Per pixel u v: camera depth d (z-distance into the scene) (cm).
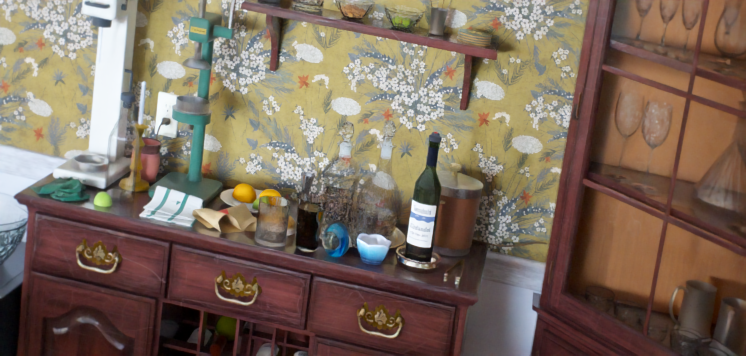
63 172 343.3
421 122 357.4
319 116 361.9
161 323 333.9
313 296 322.6
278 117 363.9
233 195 352.8
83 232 329.2
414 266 321.3
